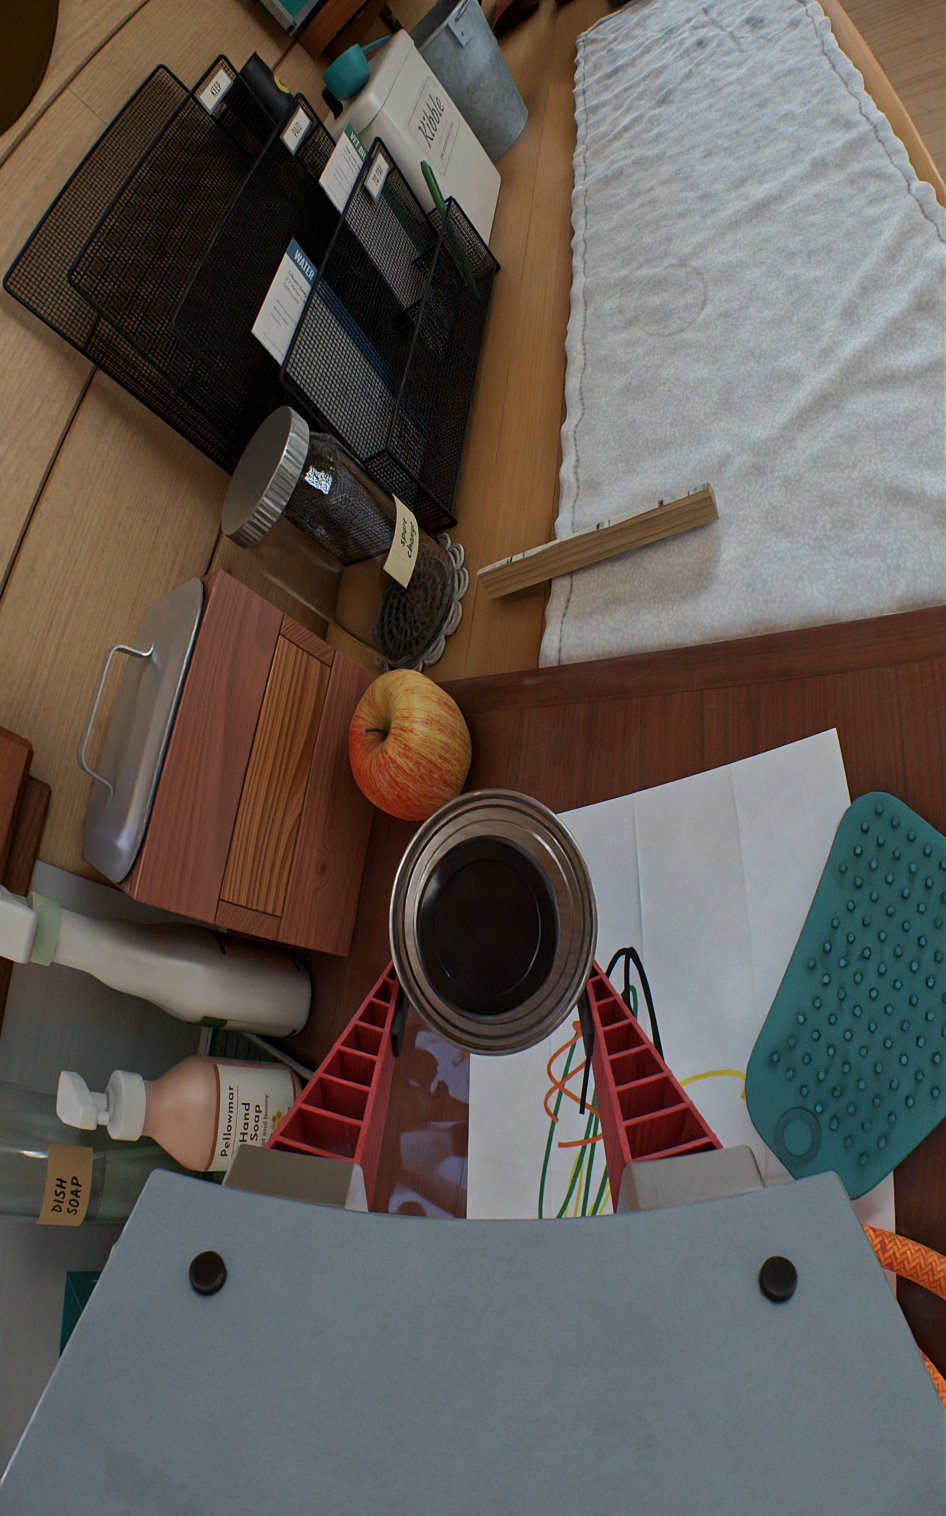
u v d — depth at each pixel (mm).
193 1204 77
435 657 472
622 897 265
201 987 318
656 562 355
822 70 380
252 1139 305
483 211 668
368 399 503
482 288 594
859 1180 150
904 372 271
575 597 390
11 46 344
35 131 380
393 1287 68
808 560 286
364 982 356
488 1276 69
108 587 437
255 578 554
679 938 240
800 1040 184
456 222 569
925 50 1191
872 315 296
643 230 476
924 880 173
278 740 349
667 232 453
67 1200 250
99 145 418
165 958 313
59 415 408
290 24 588
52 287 390
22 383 382
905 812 186
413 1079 305
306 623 598
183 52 503
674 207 457
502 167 736
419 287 576
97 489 433
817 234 342
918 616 210
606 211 523
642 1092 116
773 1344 52
